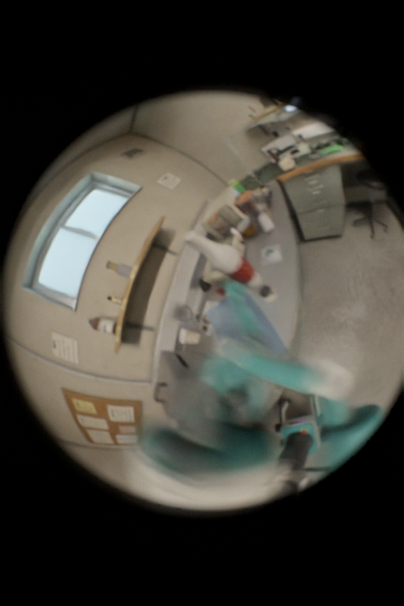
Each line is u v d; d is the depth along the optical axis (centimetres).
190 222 64.4
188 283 62.0
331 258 60.1
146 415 44.5
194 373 27.4
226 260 25.5
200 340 53.5
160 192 47.4
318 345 58.8
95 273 33.7
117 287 42.0
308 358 62.0
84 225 29.1
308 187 29.6
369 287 27.1
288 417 47.6
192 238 21.3
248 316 10.8
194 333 53.9
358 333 31.6
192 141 31.6
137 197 39.3
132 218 41.3
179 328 63.0
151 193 43.9
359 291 35.7
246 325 10.3
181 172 52.3
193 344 57.6
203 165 62.3
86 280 30.8
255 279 33.4
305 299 79.5
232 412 7.4
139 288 49.3
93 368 30.3
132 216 41.0
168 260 58.1
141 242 47.3
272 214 35.9
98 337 35.0
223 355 6.0
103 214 36.0
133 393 42.8
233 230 44.7
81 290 29.3
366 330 25.8
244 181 69.2
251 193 23.1
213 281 49.4
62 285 24.6
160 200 48.9
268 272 33.4
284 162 22.7
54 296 20.3
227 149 39.4
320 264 70.1
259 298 34.0
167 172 45.1
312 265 77.5
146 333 51.9
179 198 56.6
